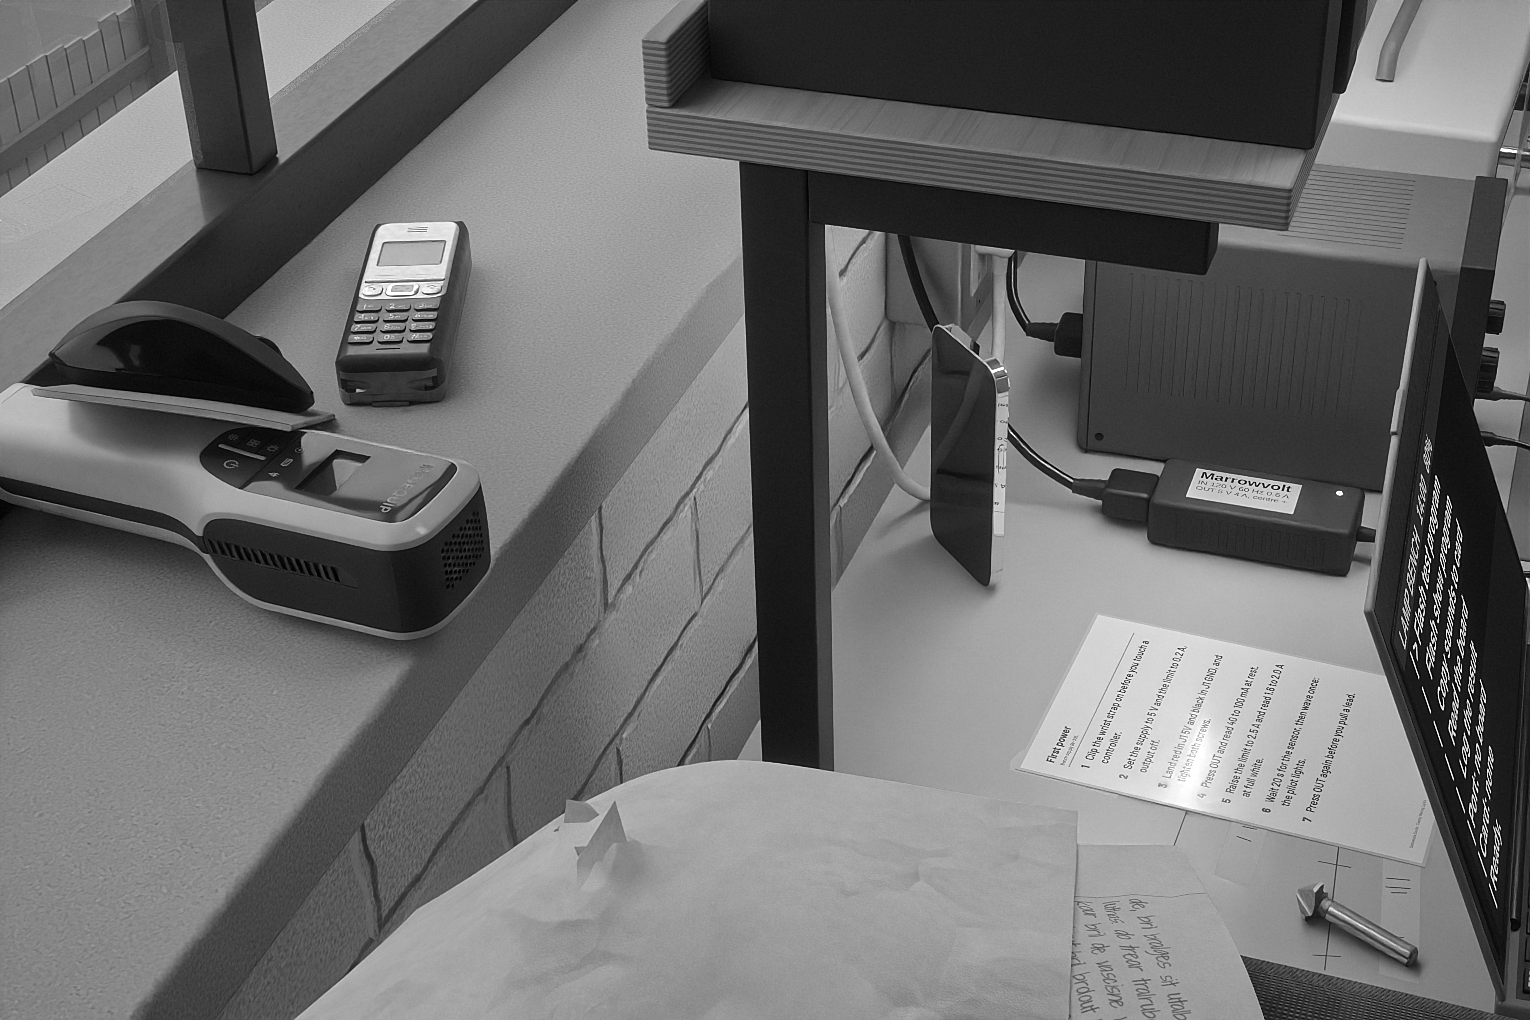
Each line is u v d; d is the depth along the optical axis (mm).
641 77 1374
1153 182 913
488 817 1011
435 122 1317
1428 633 1057
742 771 662
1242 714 1267
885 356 1492
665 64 959
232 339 991
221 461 929
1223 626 1334
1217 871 1167
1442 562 1113
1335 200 1415
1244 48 906
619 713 1143
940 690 1293
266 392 1003
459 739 969
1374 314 1375
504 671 1001
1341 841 1182
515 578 990
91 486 948
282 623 936
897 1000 578
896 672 1308
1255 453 1449
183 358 986
